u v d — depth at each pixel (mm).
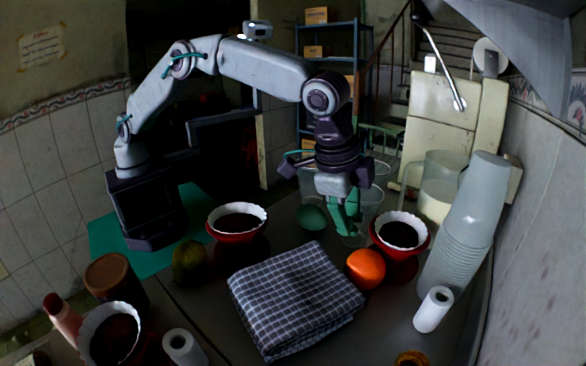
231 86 4536
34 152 843
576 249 86
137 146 561
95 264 306
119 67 1112
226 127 4457
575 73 96
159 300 375
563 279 91
